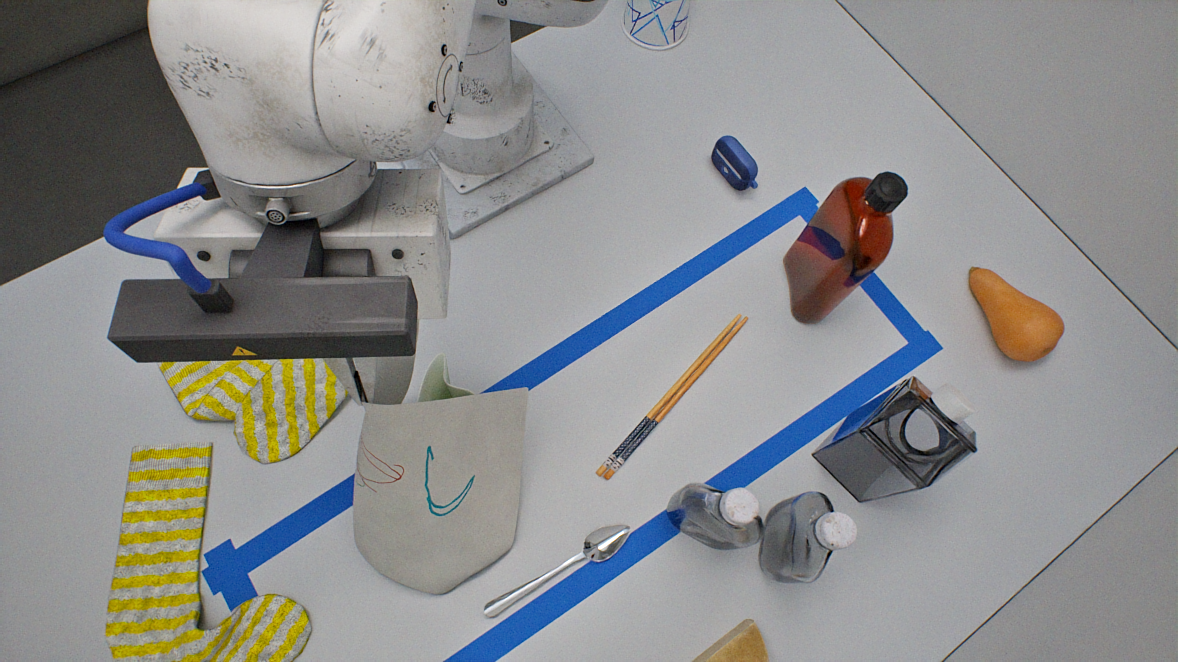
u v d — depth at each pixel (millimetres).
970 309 801
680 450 719
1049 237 843
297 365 684
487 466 615
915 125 888
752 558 686
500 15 597
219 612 636
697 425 730
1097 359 790
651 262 793
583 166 824
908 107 898
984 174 869
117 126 1723
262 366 703
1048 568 699
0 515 651
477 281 769
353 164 333
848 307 791
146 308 297
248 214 331
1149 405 775
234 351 307
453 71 305
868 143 873
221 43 269
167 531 649
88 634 622
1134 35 673
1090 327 804
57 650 616
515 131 745
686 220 815
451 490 587
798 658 657
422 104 288
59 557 642
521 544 675
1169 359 797
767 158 854
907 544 702
